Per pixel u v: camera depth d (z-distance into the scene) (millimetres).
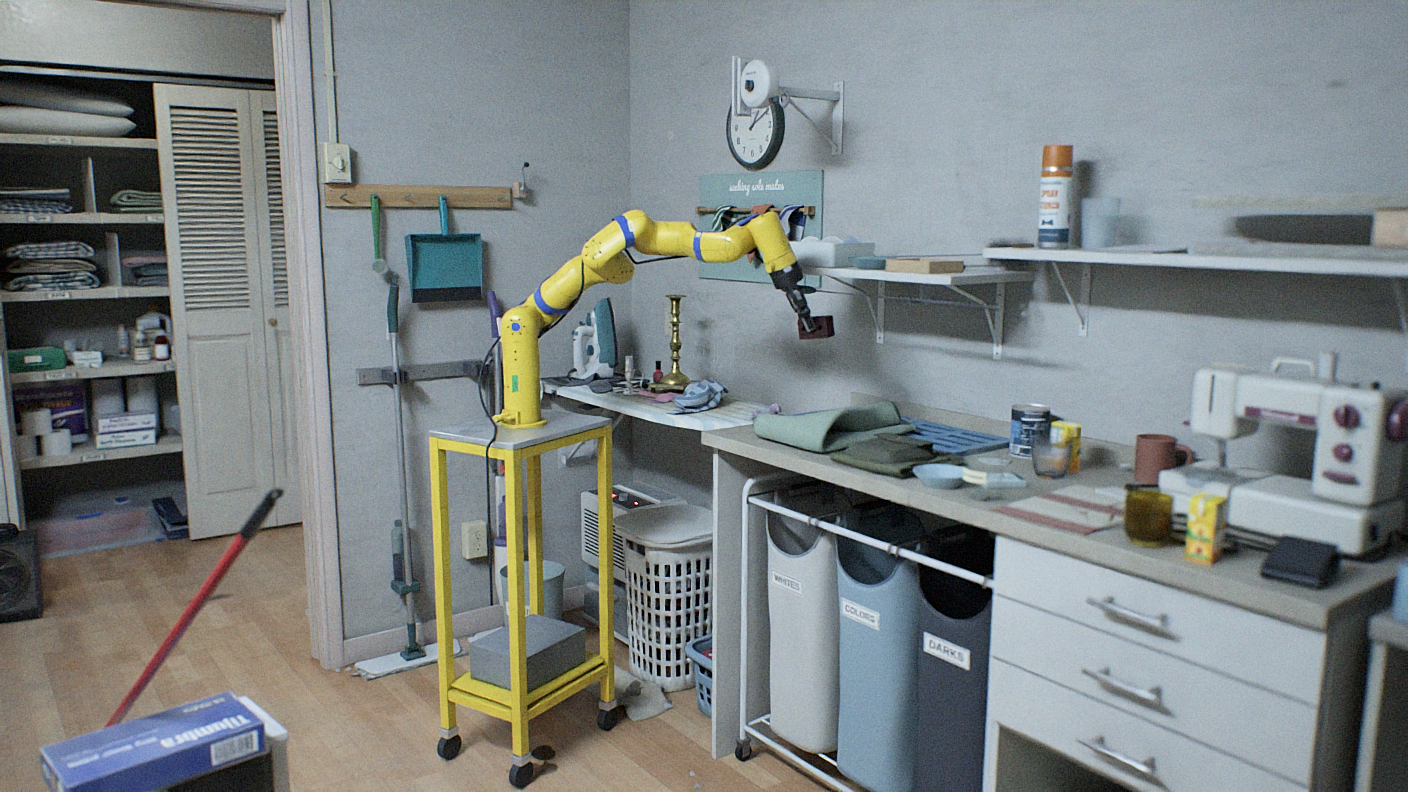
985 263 2611
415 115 3361
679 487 3804
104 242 4880
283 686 3311
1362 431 1706
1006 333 2581
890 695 2452
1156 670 1757
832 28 2959
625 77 3795
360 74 3242
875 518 2643
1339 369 1976
